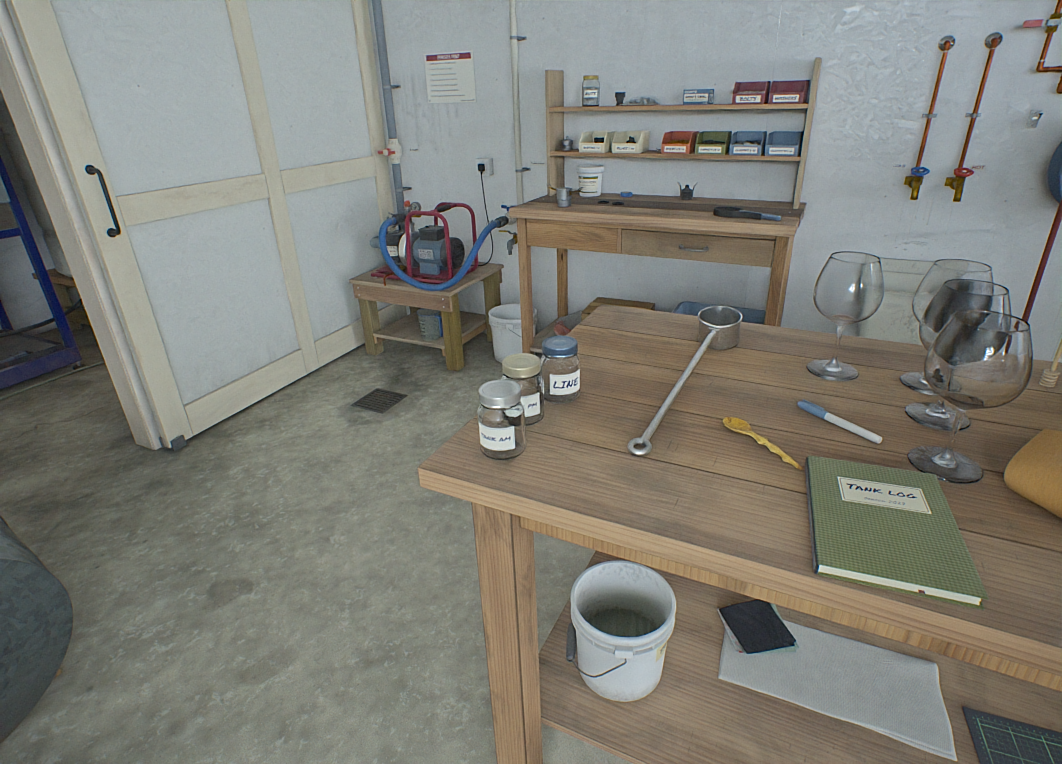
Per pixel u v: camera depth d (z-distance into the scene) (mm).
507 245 3039
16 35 1856
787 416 923
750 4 2353
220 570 1837
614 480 786
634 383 1042
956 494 737
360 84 3133
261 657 1545
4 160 3531
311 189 2955
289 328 2976
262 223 2728
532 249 3230
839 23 2253
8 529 1436
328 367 3211
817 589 624
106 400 2926
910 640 681
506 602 940
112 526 2044
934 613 576
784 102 2287
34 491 2245
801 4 2281
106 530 2025
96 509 2133
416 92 3157
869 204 2449
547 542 1918
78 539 1987
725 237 2267
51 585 1349
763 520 704
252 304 2752
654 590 1238
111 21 2040
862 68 2278
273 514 2082
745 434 879
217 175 2486
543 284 3288
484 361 3224
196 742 1343
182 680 1489
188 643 1590
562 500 751
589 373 1084
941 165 2291
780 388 1009
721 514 717
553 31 2725
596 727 1128
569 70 2764
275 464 2369
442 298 2939
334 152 3050
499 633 982
